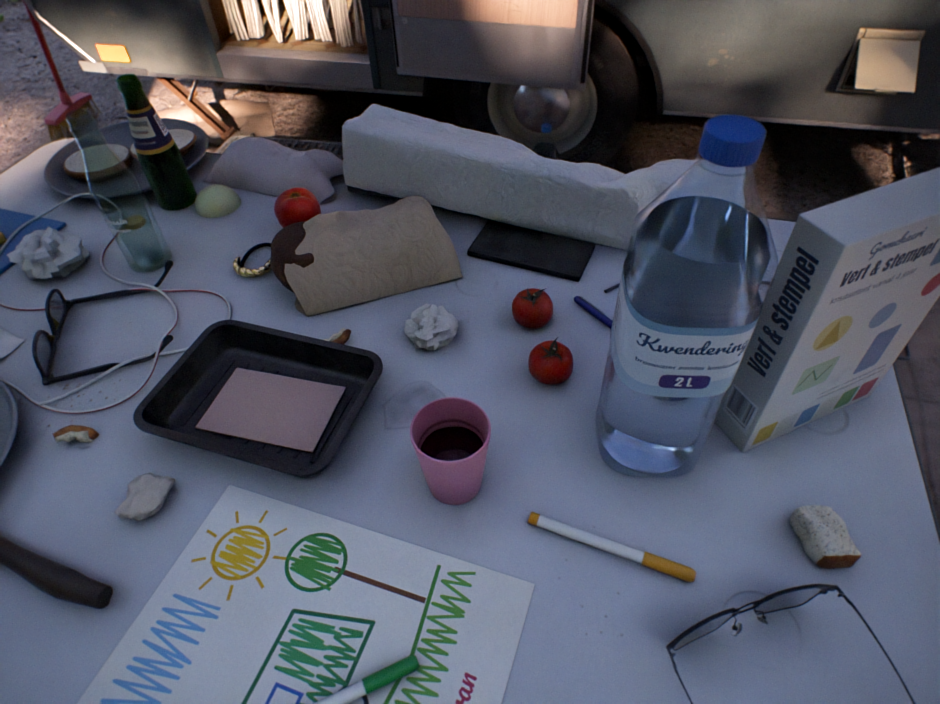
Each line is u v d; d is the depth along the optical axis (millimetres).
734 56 1694
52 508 578
